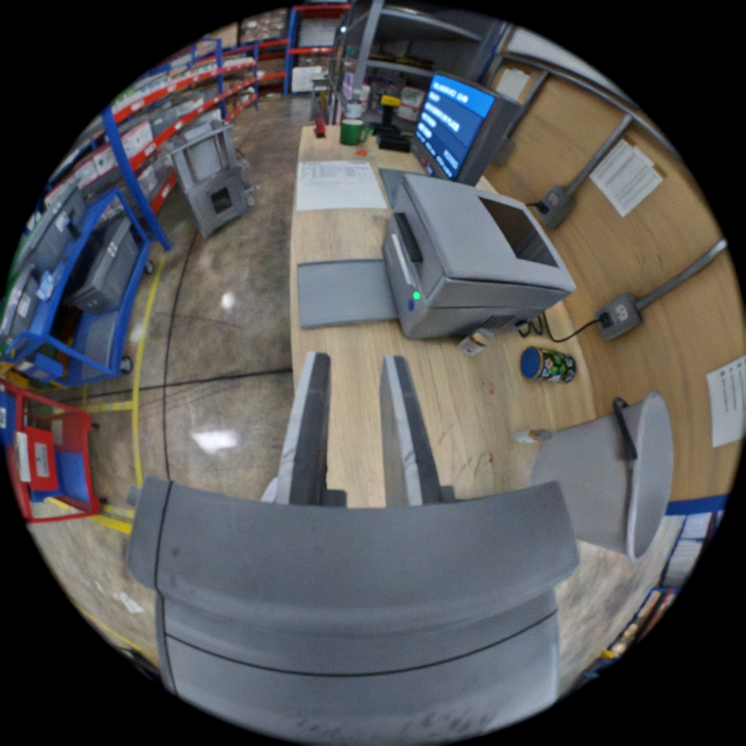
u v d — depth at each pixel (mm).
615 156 180
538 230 311
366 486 336
